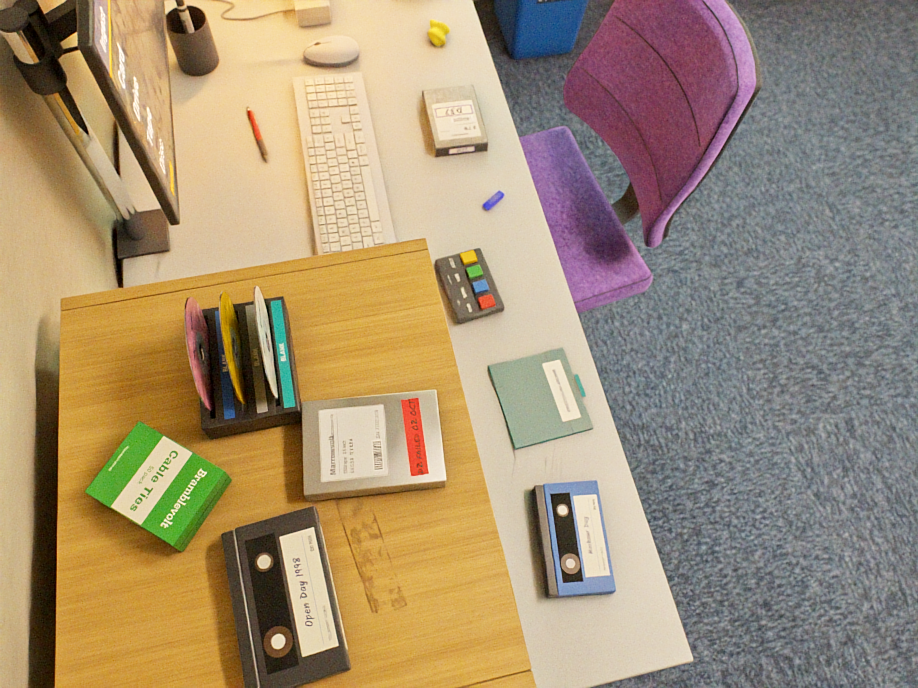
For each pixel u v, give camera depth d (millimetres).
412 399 782
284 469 770
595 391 1154
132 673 679
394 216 1288
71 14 984
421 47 1474
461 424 800
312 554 709
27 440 803
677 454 1888
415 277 881
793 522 1821
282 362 785
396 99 1410
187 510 713
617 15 1412
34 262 907
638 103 1447
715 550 1783
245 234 1259
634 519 1066
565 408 1128
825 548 1795
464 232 1279
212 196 1292
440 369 829
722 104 1216
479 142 1337
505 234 1280
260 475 767
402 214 1291
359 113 1376
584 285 1553
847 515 1834
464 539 745
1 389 765
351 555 734
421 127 1381
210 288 864
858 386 1995
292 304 858
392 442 760
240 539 713
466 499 764
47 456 846
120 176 1304
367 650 696
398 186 1318
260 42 1463
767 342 2044
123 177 1303
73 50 1033
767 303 2101
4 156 875
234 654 690
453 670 691
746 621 1712
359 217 1263
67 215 1051
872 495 1860
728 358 2017
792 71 2519
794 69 2524
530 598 1012
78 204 1106
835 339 2057
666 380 1980
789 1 2678
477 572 731
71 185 1090
